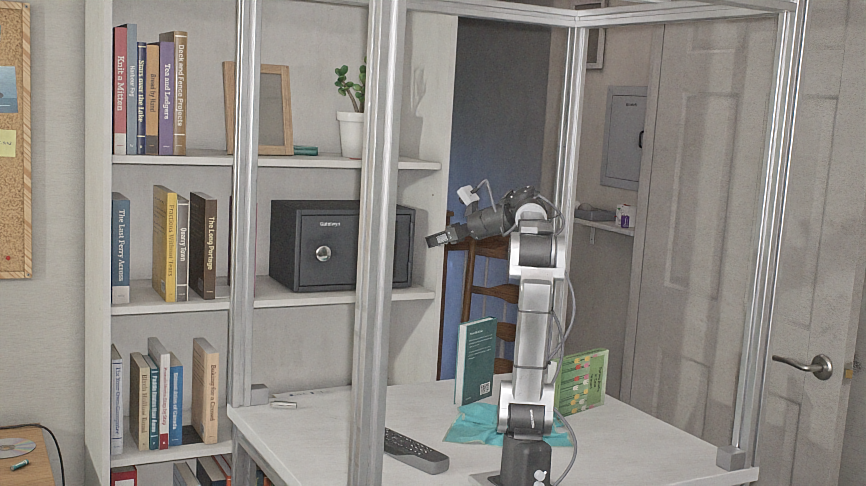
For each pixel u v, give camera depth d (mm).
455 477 1651
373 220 1311
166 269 2011
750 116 2550
